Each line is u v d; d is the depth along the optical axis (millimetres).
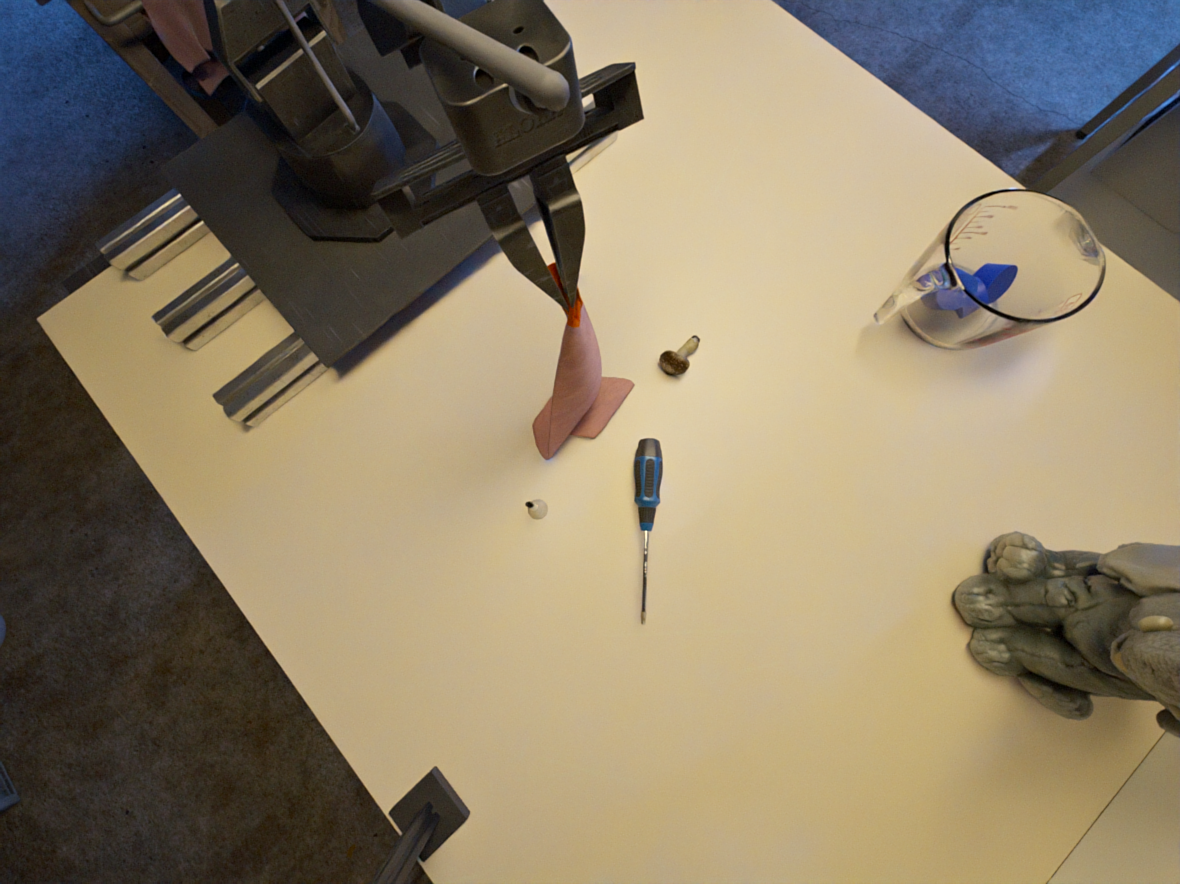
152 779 1207
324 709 471
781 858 434
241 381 506
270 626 489
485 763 457
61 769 1217
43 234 1569
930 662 466
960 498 500
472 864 439
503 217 243
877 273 559
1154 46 1621
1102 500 496
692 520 502
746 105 615
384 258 527
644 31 646
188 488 523
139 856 1170
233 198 549
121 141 1644
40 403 1439
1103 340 534
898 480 506
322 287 521
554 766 455
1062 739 449
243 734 1224
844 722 457
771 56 632
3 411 1436
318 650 483
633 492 510
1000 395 523
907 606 478
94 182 1609
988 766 446
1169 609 318
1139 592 352
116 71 1712
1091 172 1252
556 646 478
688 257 570
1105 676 373
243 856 1164
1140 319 538
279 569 502
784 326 547
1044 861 428
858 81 619
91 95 1691
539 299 563
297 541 508
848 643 472
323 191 506
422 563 499
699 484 510
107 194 1597
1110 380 524
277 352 512
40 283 1529
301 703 1237
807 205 581
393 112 559
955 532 493
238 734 1224
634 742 458
